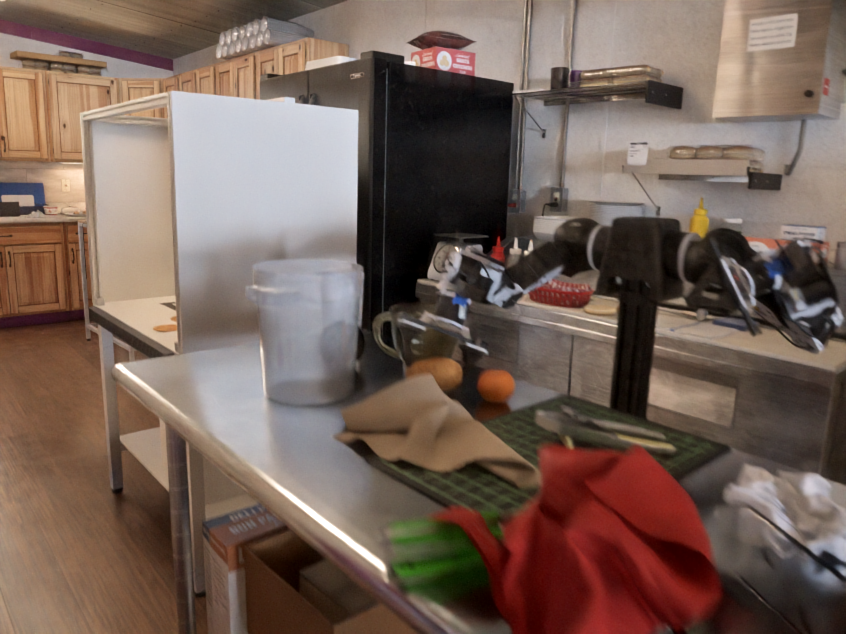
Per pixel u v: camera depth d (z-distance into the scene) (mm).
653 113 2623
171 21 4998
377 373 1263
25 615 1906
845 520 699
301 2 4222
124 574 2128
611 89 2650
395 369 1293
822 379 1509
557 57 2946
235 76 4675
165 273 2699
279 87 2936
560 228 1437
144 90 5806
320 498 765
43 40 5626
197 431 961
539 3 2987
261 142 1885
